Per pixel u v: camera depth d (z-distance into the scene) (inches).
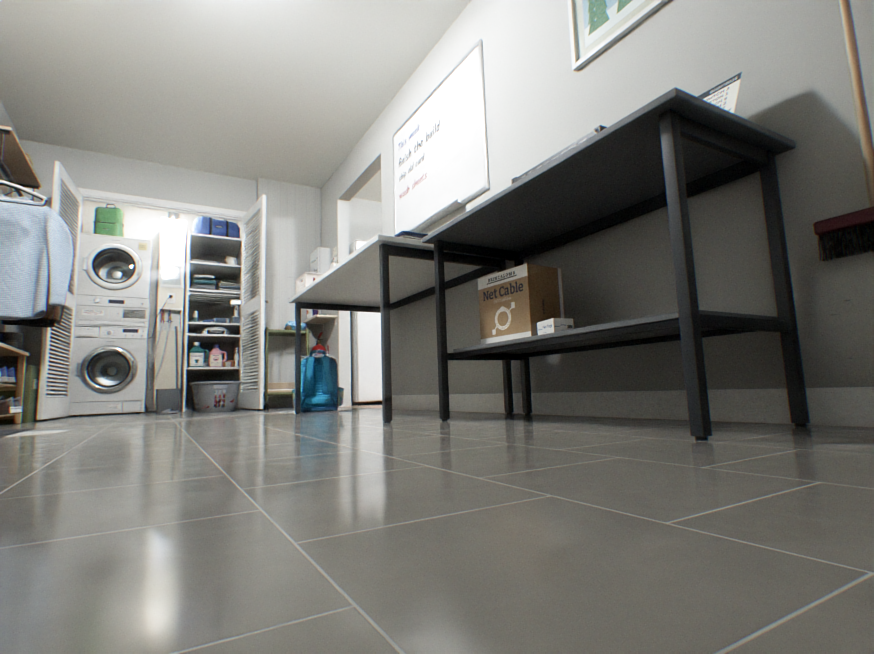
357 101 153.56
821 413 51.77
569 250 84.63
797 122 54.85
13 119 156.76
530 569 13.82
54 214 119.87
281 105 154.27
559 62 88.43
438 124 125.69
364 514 20.69
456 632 10.39
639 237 72.38
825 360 51.76
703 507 19.91
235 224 213.03
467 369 110.84
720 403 61.03
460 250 85.80
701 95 60.58
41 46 125.11
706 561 13.96
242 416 126.02
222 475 32.27
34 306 116.69
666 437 45.36
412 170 137.83
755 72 58.95
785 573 12.91
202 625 11.11
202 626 11.06
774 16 57.32
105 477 33.12
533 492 23.83
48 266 117.36
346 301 136.28
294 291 205.57
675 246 44.80
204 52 129.38
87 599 12.79
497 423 70.48
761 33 58.51
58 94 144.85
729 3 61.98
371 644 10.01
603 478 26.75
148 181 186.82
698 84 65.21
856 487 22.50
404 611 11.46
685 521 18.01
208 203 196.67
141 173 185.97
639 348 71.70
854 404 49.36
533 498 22.56
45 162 171.31
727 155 55.86
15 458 46.61
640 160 56.37
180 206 190.82
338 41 127.05
